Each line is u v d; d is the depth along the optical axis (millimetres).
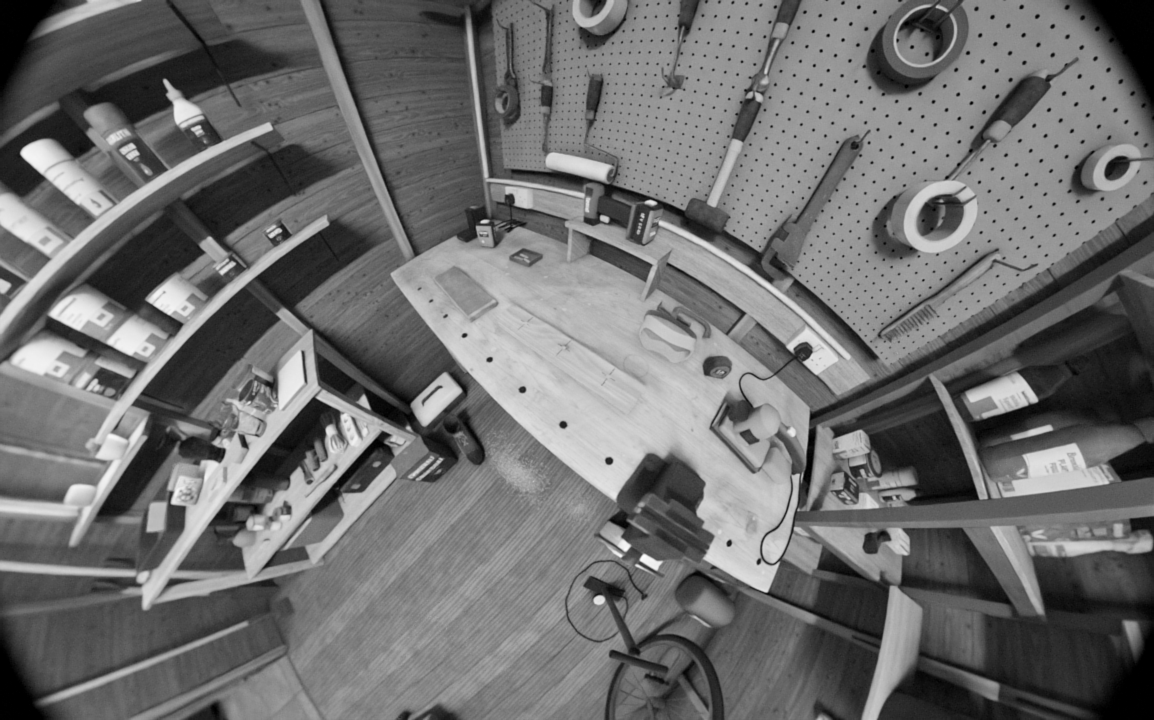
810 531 301
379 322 832
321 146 225
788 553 495
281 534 338
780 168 211
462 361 499
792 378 531
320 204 334
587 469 394
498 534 942
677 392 492
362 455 817
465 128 532
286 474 487
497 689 398
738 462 401
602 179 452
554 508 1052
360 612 483
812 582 407
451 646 515
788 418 462
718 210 345
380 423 712
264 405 285
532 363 508
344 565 616
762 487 364
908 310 146
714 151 273
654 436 434
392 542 793
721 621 524
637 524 242
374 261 645
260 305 304
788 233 269
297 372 386
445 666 431
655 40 140
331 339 632
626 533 291
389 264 716
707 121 231
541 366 506
